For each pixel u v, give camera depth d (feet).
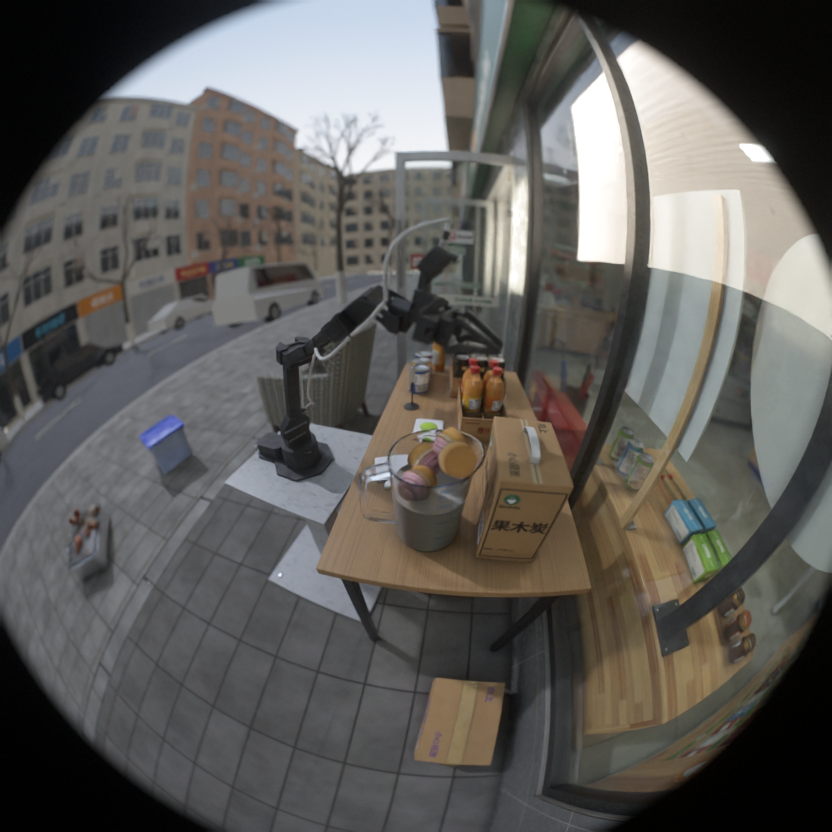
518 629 2.244
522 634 2.694
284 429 2.639
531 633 2.445
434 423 3.239
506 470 1.432
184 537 4.197
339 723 1.985
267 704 2.026
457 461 1.452
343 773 1.297
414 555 1.844
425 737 1.570
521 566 1.714
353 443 3.336
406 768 1.438
